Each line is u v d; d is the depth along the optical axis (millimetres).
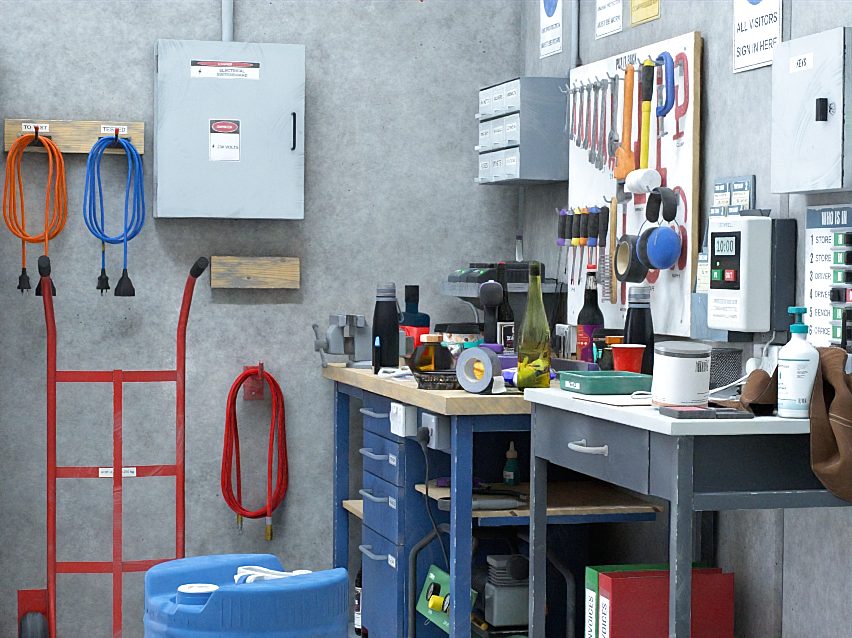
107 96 5162
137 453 5218
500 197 5468
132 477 5217
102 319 5180
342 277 5353
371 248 5373
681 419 3208
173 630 2984
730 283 3725
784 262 3686
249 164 5157
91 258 5166
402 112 5382
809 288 3615
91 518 5191
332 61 5324
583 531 4690
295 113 5153
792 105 3544
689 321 4142
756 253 3668
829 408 3247
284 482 5289
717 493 3200
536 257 5353
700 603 3848
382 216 5378
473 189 5446
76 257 5156
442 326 4785
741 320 3676
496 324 4746
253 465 5305
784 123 3579
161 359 5227
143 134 5157
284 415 5311
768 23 3811
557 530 4672
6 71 5089
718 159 4074
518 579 4208
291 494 5336
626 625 3800
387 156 5375
